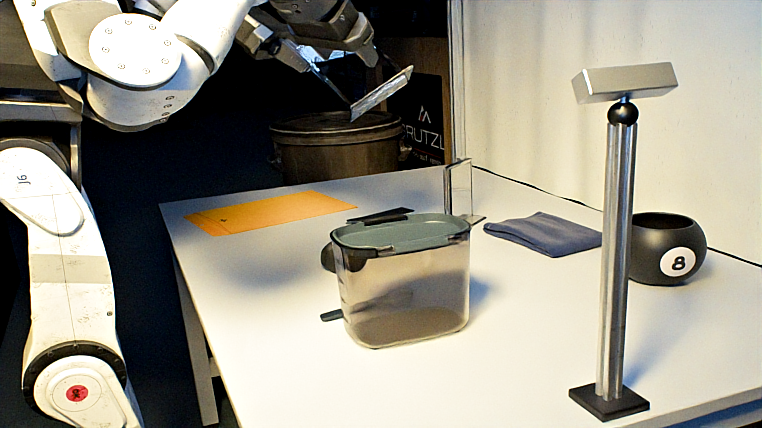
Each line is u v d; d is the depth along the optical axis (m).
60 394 1.003
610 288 0.703
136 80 0.619
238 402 0.809
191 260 1.314
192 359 1.862
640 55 1.286
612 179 0.675
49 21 0.618
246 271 1.237
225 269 1.254
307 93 9.478
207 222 1.562
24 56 0.860
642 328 0.930
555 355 0.873
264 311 1.060
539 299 1.043
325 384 0.837
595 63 1.398
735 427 0.801
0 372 2.359
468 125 1.952
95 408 1.030
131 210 4.395
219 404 2.075
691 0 1.158
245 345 0.952
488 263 1.204
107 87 0.638
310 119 2.953
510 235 1.301
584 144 1.488
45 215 0.937
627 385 0.794
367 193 1.733
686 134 1.223
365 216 1.525
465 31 1.873
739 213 1.144
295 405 0.795
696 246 1.019
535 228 1.300
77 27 0.622
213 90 8.882
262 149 6.251
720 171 1.162
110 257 3.498
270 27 1.037
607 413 0.724
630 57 1.319
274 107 9.132
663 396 0.768
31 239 0.948
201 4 0.697
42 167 0.919
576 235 1.255
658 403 0.755
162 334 2.576
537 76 1.599
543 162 1.635
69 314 1.022
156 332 2.597
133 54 0.623
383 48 3.069
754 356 0.841
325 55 1.015
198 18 0.688
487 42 1.778
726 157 1.146
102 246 0.989
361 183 1.842
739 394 0.770
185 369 2.301
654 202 1.323
